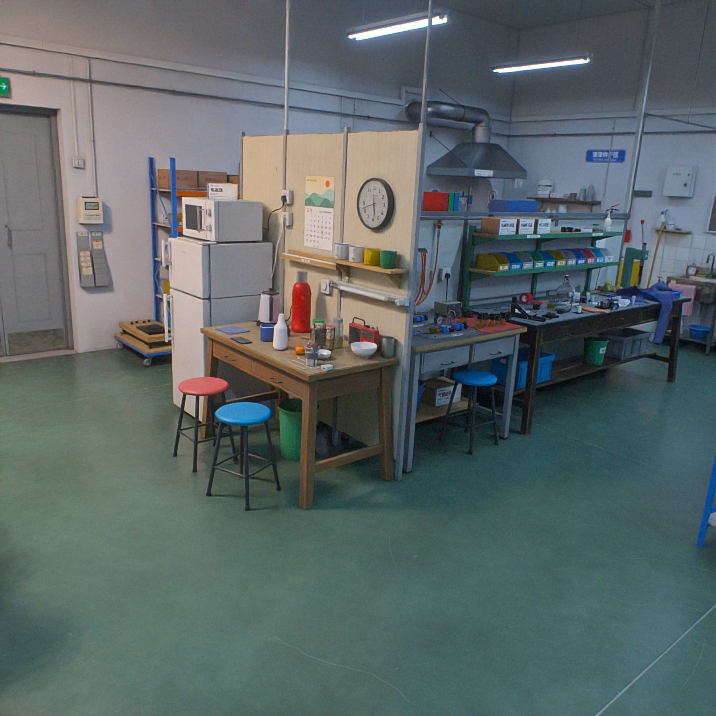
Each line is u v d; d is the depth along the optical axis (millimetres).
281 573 2809
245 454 3290
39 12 5140
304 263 4157
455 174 7926
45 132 5537
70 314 5979
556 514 3436
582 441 4455
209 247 4048
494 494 3625
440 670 2294
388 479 3731
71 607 2527
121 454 3899
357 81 7276
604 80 7987
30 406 4597
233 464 3839
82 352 5992
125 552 2906
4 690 2114
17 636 2358
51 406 4616
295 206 4147
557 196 8515
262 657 2314
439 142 8089
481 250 4787
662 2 7250
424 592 2727
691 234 7444
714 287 6908
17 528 3055
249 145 4471
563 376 5117
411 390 3692
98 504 3308
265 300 4091
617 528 3324
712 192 7210
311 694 2160
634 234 7962
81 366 5572
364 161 3579
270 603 2609
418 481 3738
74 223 5683
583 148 8325
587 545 3151
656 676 2317
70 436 4121
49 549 2900
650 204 7760
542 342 4454
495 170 8092
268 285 4385
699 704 2199
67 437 4104
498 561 2979
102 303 6008
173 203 5704
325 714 2082
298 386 3322
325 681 2218
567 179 8560
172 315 4473
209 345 4034
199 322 4161
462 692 2200
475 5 7743
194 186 6036
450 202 4620
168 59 5874
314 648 2371
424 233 4436
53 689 2128
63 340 6042
